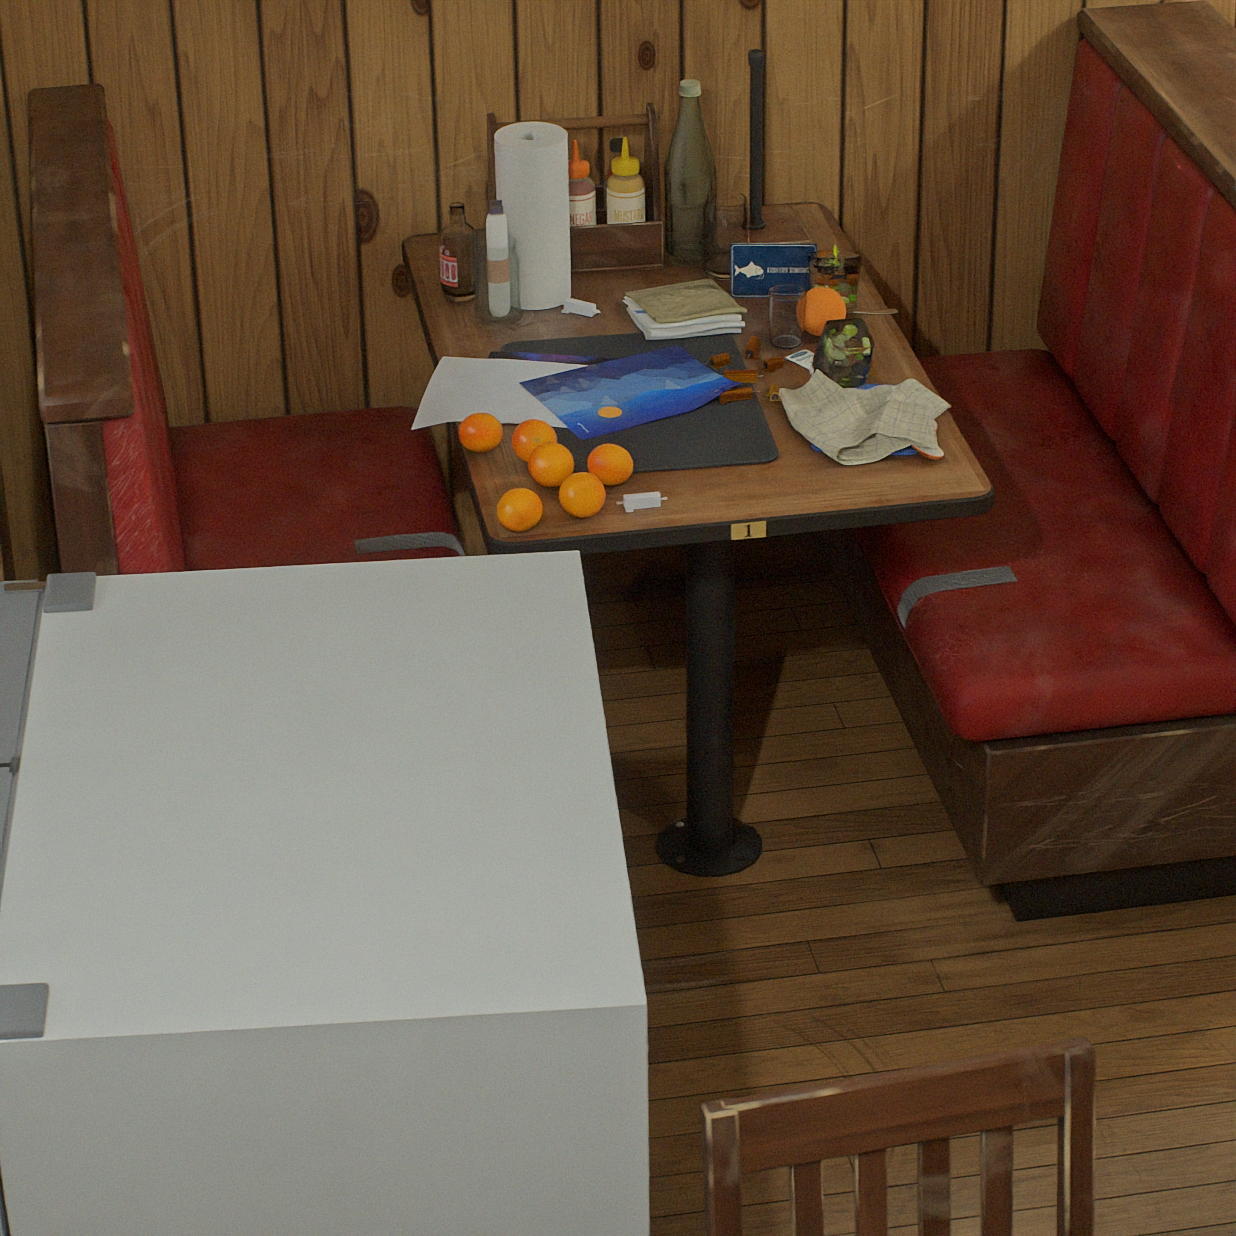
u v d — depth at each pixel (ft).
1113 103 17.098
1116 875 16.021
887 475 15.056
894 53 17.565
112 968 10.359
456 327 16.549
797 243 16.708
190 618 12.304
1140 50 16.993
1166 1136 14.600
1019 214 18.203
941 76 17.683
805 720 17.754
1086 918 16.088
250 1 16.783
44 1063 10.084
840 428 15.388
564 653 12.031
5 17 16.595
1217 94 16.422
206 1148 10.312
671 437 15.401
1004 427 17.588
